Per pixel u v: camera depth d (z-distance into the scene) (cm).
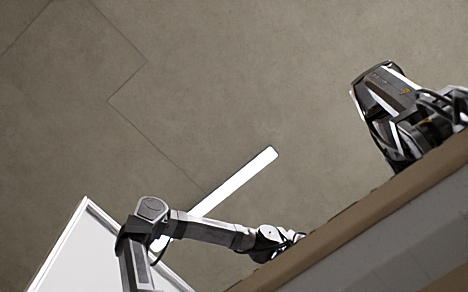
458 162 32.7
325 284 33.3
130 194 298.8
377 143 90.1
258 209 307.7
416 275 31.5
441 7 254.9
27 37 253.1
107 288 115.0
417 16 256.5
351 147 290.3
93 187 295.5
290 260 36.9
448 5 254.5
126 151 285.4
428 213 31.5
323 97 275.1
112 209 303.2
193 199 302.3
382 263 31.1
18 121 274.1
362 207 35.6
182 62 262.6
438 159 33.7
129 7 248.4
